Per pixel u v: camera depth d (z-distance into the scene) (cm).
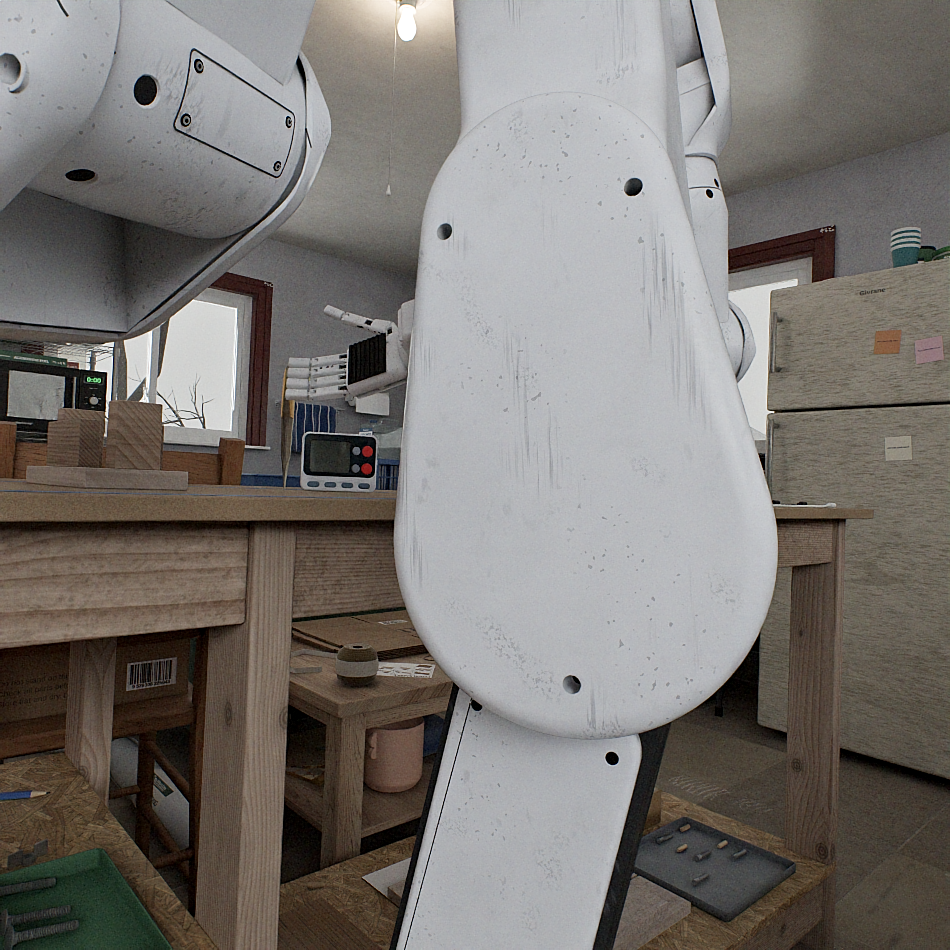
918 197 302.5
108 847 75.9
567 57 34.2
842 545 140.1
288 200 27.4
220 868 61.0
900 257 245.1
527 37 35.0
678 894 124.1
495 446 29.2
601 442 27.6
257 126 24.3
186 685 136.7
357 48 254.6
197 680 129.1
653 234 27.1
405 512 30.7
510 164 29.5
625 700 26.9
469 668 29.3
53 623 49.9
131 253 30.1
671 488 26.6
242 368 455.5
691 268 26.9
